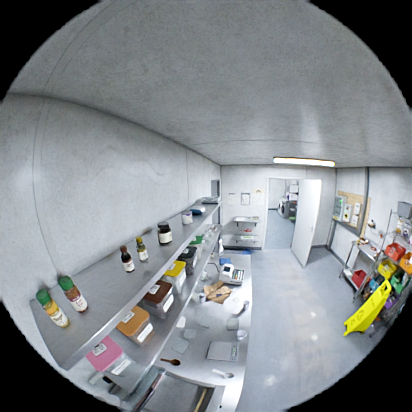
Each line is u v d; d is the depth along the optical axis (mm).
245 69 251
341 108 272
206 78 307
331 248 2457
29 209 148
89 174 379
